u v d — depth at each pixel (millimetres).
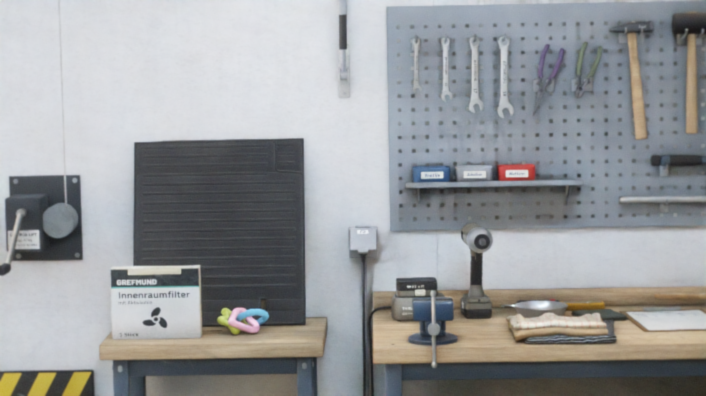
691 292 4965
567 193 4912
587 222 4962
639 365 4435
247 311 4758
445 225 4968
